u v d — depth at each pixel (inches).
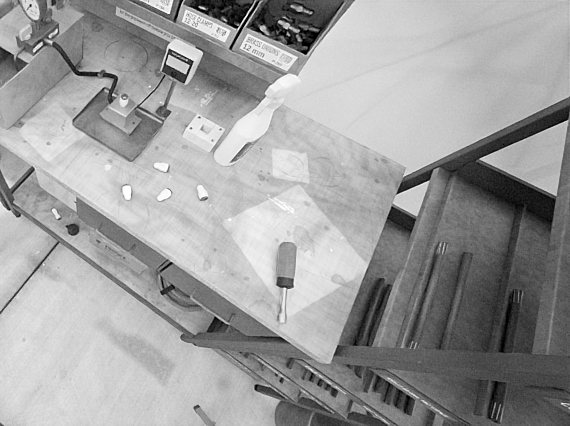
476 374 16.61
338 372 29.60
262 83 32.84
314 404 40.89
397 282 24.52
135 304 60.04
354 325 31.30
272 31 25.84
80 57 35.53
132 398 53.85
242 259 27.26
